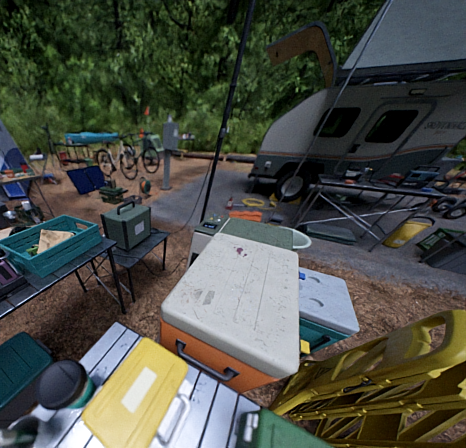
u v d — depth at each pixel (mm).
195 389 393
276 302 503
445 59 1980
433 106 2255
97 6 7976
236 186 4486
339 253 2166
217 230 1032
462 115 2200
